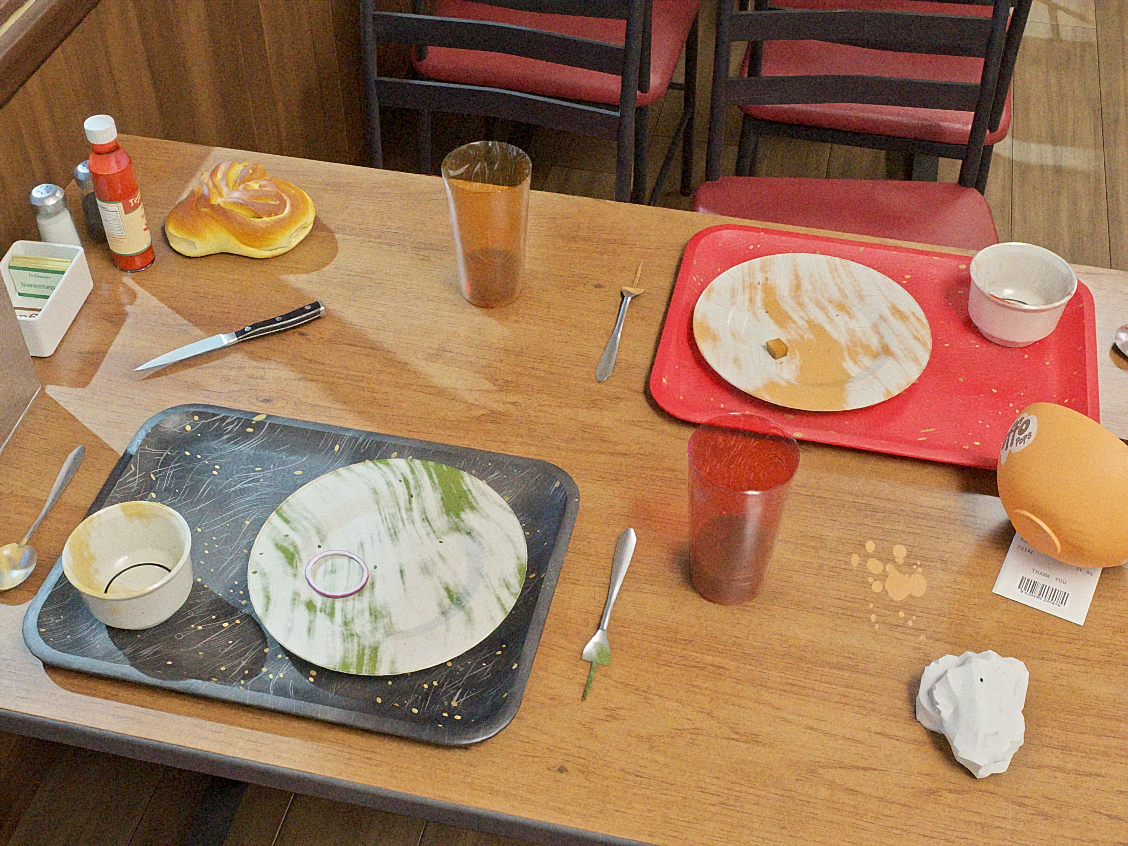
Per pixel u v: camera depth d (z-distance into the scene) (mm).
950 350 1410
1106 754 1092
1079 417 1137
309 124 2495
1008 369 1391
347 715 1095
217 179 1552
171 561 1204
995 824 1051
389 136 2934
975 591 1203
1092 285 1485
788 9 2103
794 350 1398
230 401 1364
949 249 1527
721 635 1171
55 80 1680
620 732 1106
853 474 1297
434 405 1360
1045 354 1406
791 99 1993
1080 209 2808
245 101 2216
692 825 1050
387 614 1172
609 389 1376
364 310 1458
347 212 1574
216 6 2064
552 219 1565
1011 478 1170
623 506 1270
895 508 1268
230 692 1109
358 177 1620
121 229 1459
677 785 1073
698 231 1550
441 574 1201
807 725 1110
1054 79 3141
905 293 1440
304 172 1627
